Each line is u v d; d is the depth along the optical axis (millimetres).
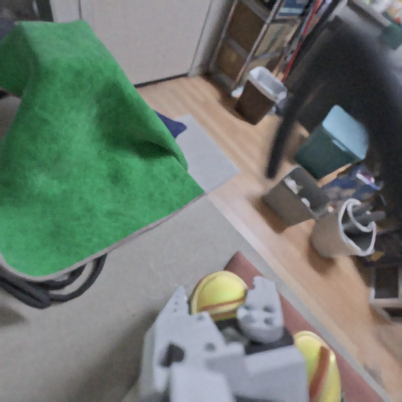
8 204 161
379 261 1473
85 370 139
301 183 1504
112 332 153
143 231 190
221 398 60
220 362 78
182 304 133
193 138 1587
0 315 137
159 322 102
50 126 148
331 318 1271
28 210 167
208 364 77
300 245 1461
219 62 1949
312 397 134
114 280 169
